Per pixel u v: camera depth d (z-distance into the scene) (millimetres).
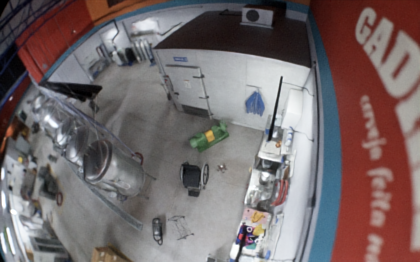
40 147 3973
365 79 804
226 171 4173
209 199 3768
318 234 935
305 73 2712
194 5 4461
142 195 3675
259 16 3349
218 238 3257
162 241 2969
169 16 4969
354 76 969
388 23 471
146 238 3053
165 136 4688
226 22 3734
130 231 3073
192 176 3577
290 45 3019
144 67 6832
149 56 6589
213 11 4498
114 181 2249
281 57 2711
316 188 1300
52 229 2048
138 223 3247
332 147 1201
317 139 1580
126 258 2601
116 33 5615
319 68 2043
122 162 2487
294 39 3220
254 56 2726
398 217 334
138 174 3012
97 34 5667
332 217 852
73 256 1908
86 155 1944
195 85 3749
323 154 1365
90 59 6008
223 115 4765
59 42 3071
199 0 4252
